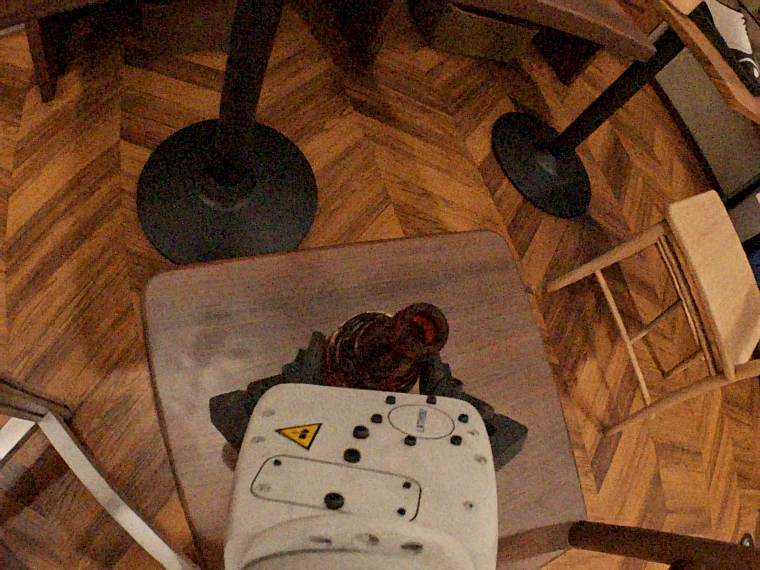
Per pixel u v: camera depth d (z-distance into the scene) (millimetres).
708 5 579
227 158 757
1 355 609
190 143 894
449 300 461
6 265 669
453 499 131
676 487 1048
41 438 593
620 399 1075
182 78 974
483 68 1401
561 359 1046
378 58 1229
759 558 185
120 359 711
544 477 423
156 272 370
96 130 844
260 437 158
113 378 694
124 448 655
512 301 490
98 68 901
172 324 358
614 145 1550
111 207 802
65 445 507
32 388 490
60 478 581
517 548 383
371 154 1071
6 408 385
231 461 334
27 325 654
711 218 815
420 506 126
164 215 819
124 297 753
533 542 391
